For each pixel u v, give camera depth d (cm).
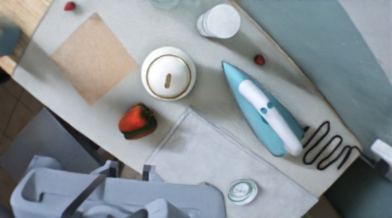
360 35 24.5
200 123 59.7
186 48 53.6
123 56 52.2
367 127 51.0
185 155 62.2
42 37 48.1
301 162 68.1
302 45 44.2
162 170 62.9
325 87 55.1
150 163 61.7
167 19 50.9
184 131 59.9
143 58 53.1
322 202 155.5
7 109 135.2
